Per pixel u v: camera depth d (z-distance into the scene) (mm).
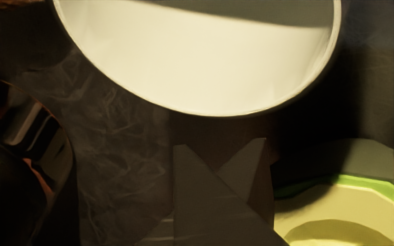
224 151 321
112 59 198
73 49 308
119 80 196
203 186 101
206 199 98
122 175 342
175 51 210
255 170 104
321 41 190
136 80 199
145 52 205
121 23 205
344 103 294
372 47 277
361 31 274
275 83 195
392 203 267
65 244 378
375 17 270
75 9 193
